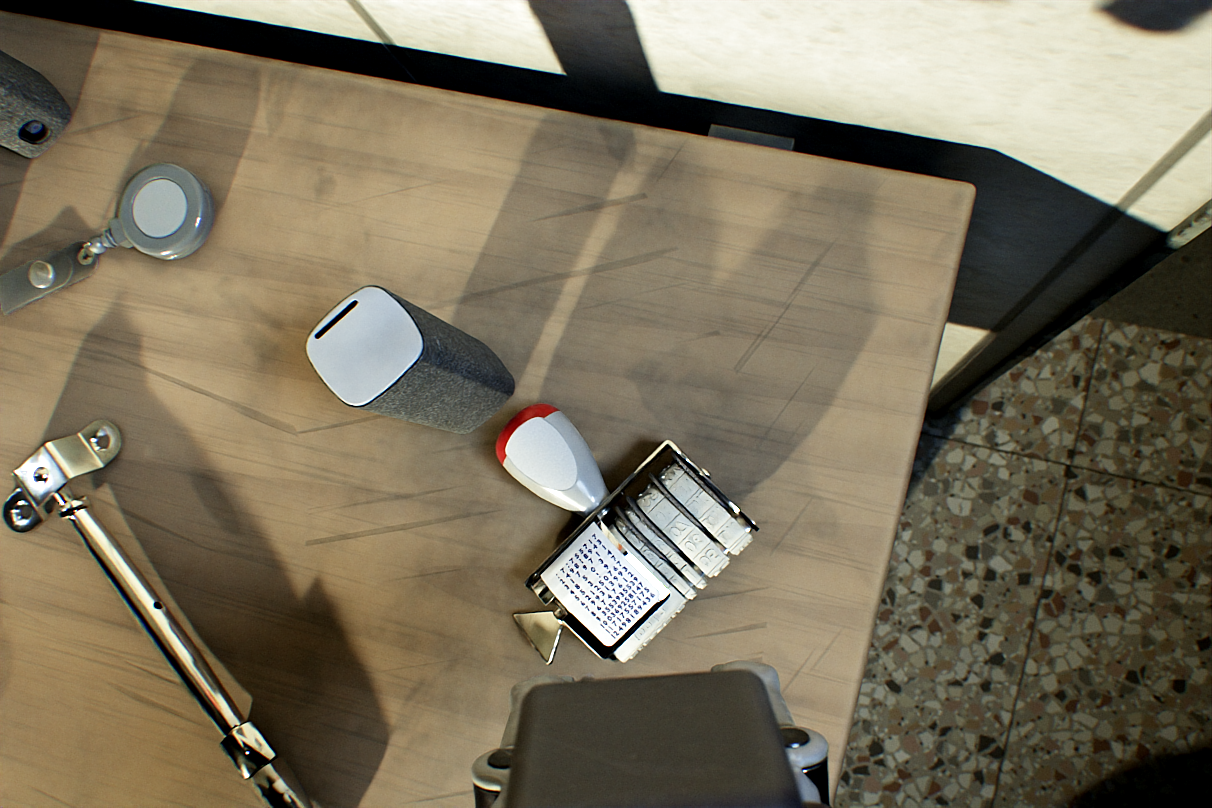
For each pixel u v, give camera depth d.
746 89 0.352
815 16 0.290
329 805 0.376
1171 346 1.054
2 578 0.400
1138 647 1.046
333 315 0.287
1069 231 0.419
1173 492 1.048
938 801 1.070
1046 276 0.490
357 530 0.379
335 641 0.378
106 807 0.389
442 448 0.375
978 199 0.407
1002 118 0.328
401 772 0.373
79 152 0.403
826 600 0.352
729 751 0.126
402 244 0.381
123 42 0.402
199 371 0.391
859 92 0.333
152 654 0.389
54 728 0.394
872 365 0.353
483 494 0.372
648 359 0.365
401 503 0.377
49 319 0.402
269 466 0.385
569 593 0.342
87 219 0.401
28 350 0.403
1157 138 0.316
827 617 0.352
